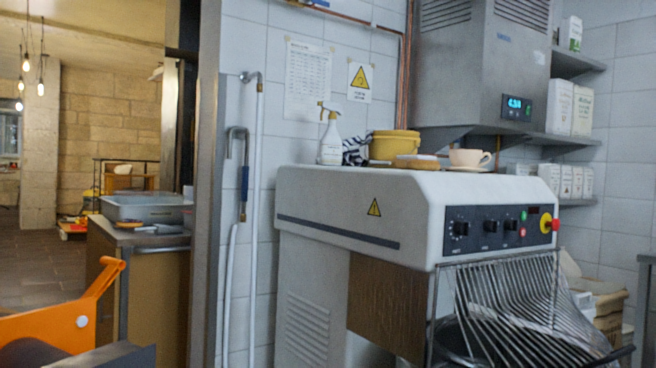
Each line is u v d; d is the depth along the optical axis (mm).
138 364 725
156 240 1788
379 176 1181
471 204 1107
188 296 1890
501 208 1180
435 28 1919
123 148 8004
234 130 1538
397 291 1127
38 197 6780
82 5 4320
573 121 2496
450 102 1853
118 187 7430
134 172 8136
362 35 1899
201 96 1672
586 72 2588
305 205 1467
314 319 1447
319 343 1424
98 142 7766
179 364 1886
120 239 1712
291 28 1696
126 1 4139
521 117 1900
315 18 1756
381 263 1176
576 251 2735
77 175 7606
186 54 2743
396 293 1130
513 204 1212
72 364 685
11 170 9393
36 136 6717
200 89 1679
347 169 1297
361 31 1895
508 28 1816
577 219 2733
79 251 5407
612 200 2578
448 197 1075
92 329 949
